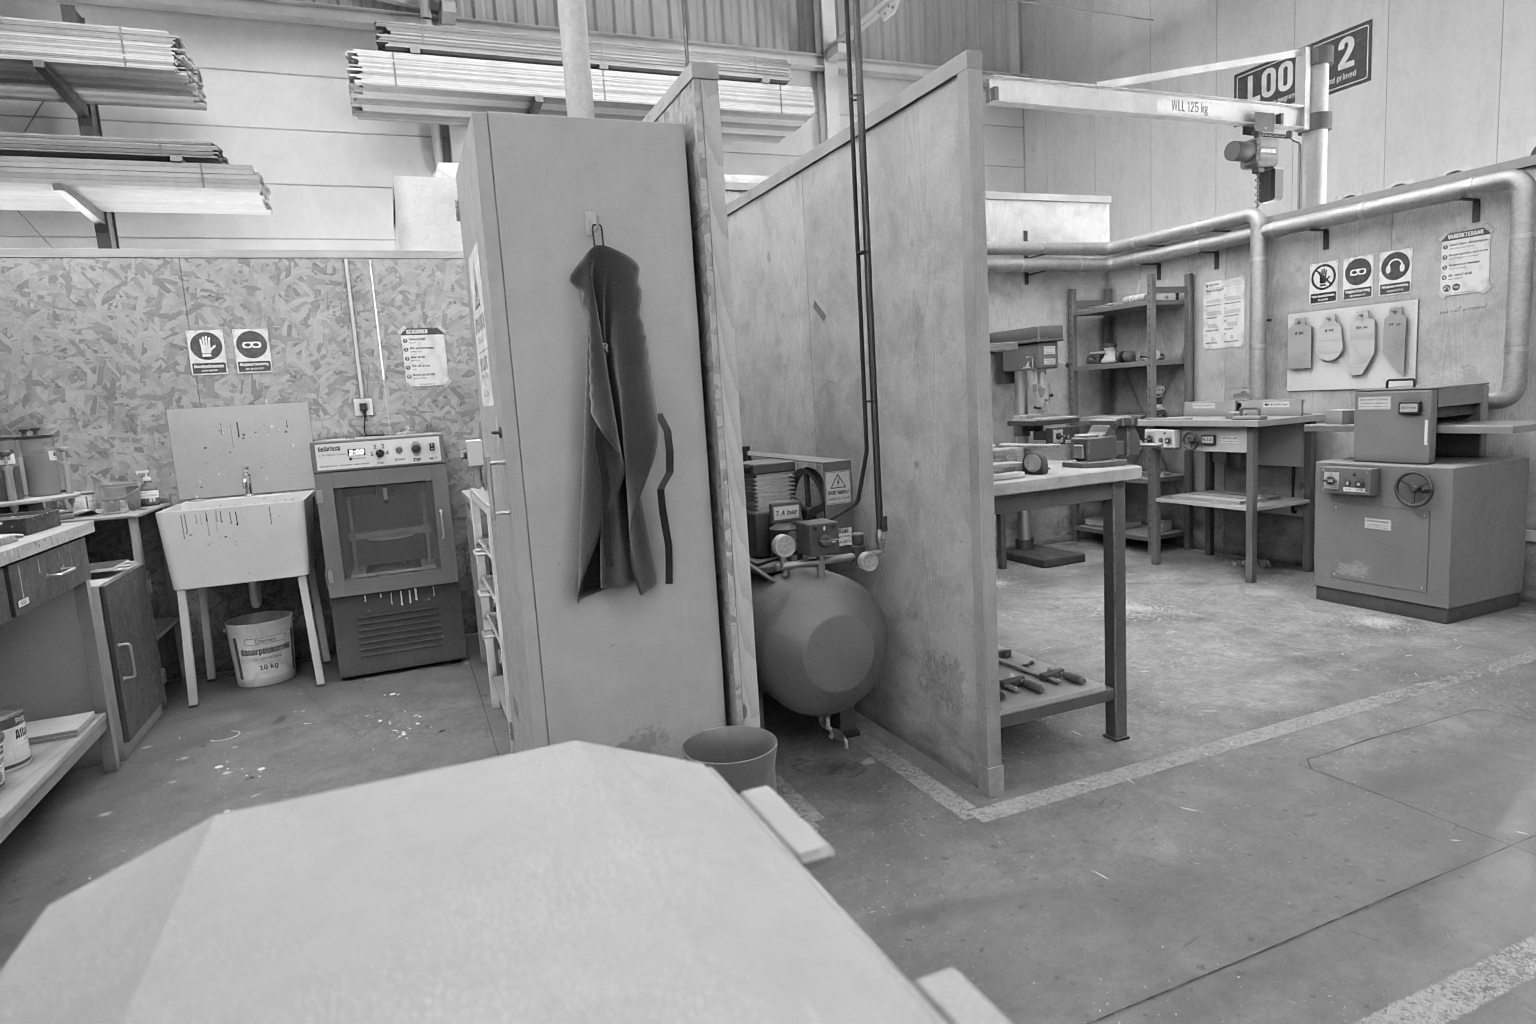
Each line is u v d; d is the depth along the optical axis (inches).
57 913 21.86
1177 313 227.44
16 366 153.83
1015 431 228.75
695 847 21.90
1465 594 153.23
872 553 105.71
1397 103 344.30
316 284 170.58
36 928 21.50
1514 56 308.02
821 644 102.55
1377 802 93.07
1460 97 324.43
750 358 151.91
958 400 97.41
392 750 124.91
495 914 18.36
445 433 182.35
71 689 124.21
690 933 17.38
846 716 118.92
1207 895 78.52
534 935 17.54
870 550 119.70
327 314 171.81
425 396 180.17
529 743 94.28
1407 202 169.49
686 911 18.27
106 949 18.78
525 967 16.55
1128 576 203.69
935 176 96.89
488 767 25.99
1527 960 67.58
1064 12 499.09
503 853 20.87
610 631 91.19
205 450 165.92
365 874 20.30
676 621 93.92
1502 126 313.45
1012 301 236.40
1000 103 219.17
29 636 121.74
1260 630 155.94
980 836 91.17
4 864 98.27
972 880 83.19
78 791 117.32
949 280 96.57
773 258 138.69
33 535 107.26
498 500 97.05
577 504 88.59
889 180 105.51
